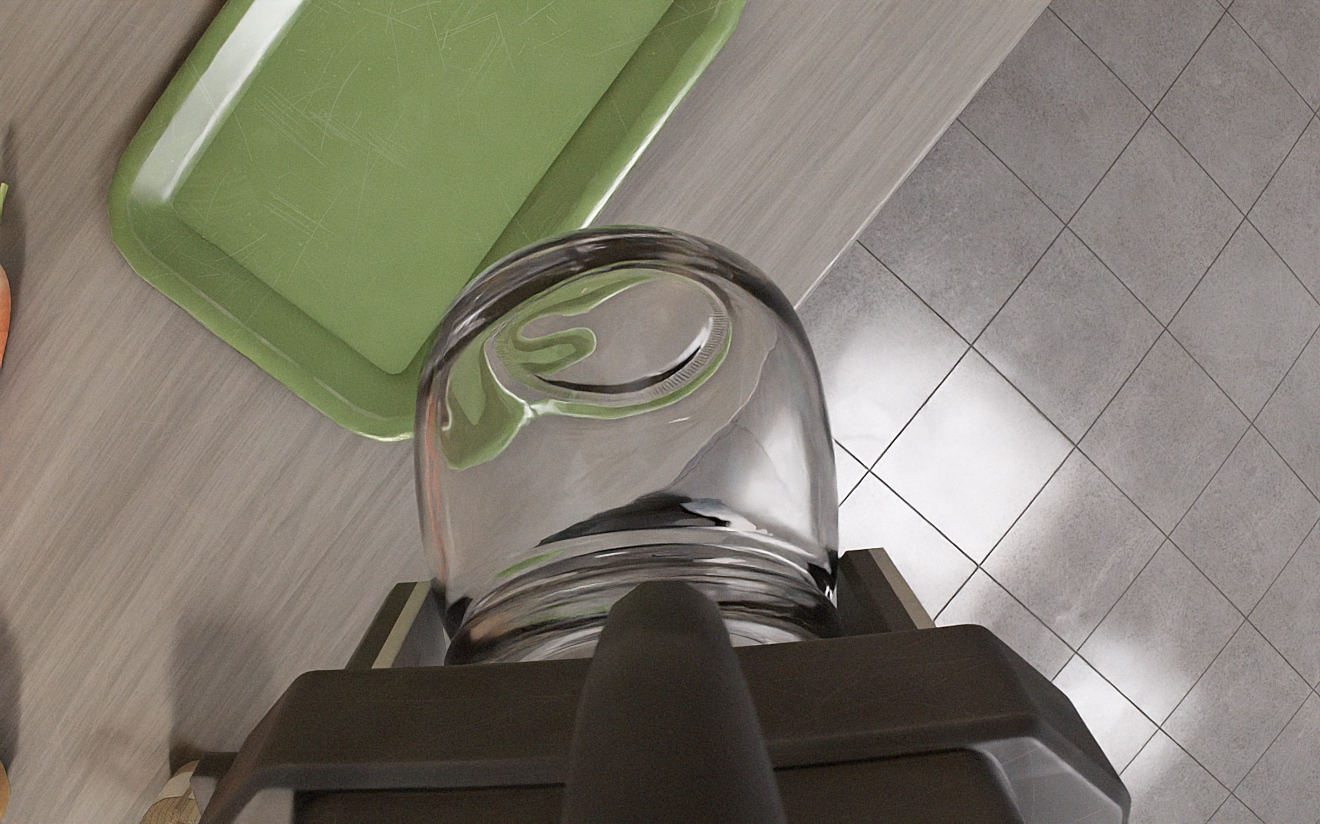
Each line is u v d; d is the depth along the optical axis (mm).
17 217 434
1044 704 127
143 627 458
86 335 442
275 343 437
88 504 450
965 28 458
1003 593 1377
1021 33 461
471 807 115
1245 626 1417
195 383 449
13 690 456
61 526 450
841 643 138
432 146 443
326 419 455
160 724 463
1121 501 1378
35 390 443
